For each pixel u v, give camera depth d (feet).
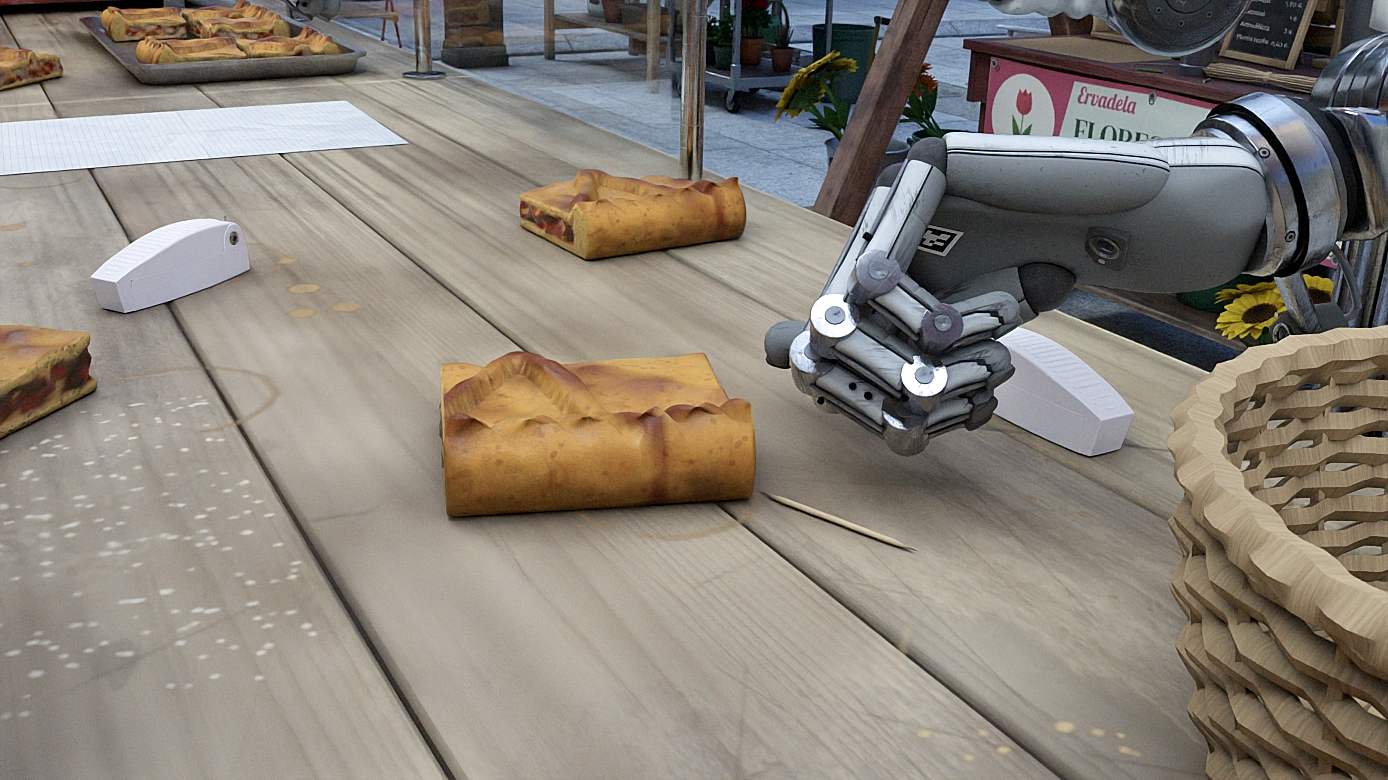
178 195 2.796
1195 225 1.433
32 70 4.117
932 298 1.400
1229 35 9.789
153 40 4.310
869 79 10.437
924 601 1.318
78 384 1.730
